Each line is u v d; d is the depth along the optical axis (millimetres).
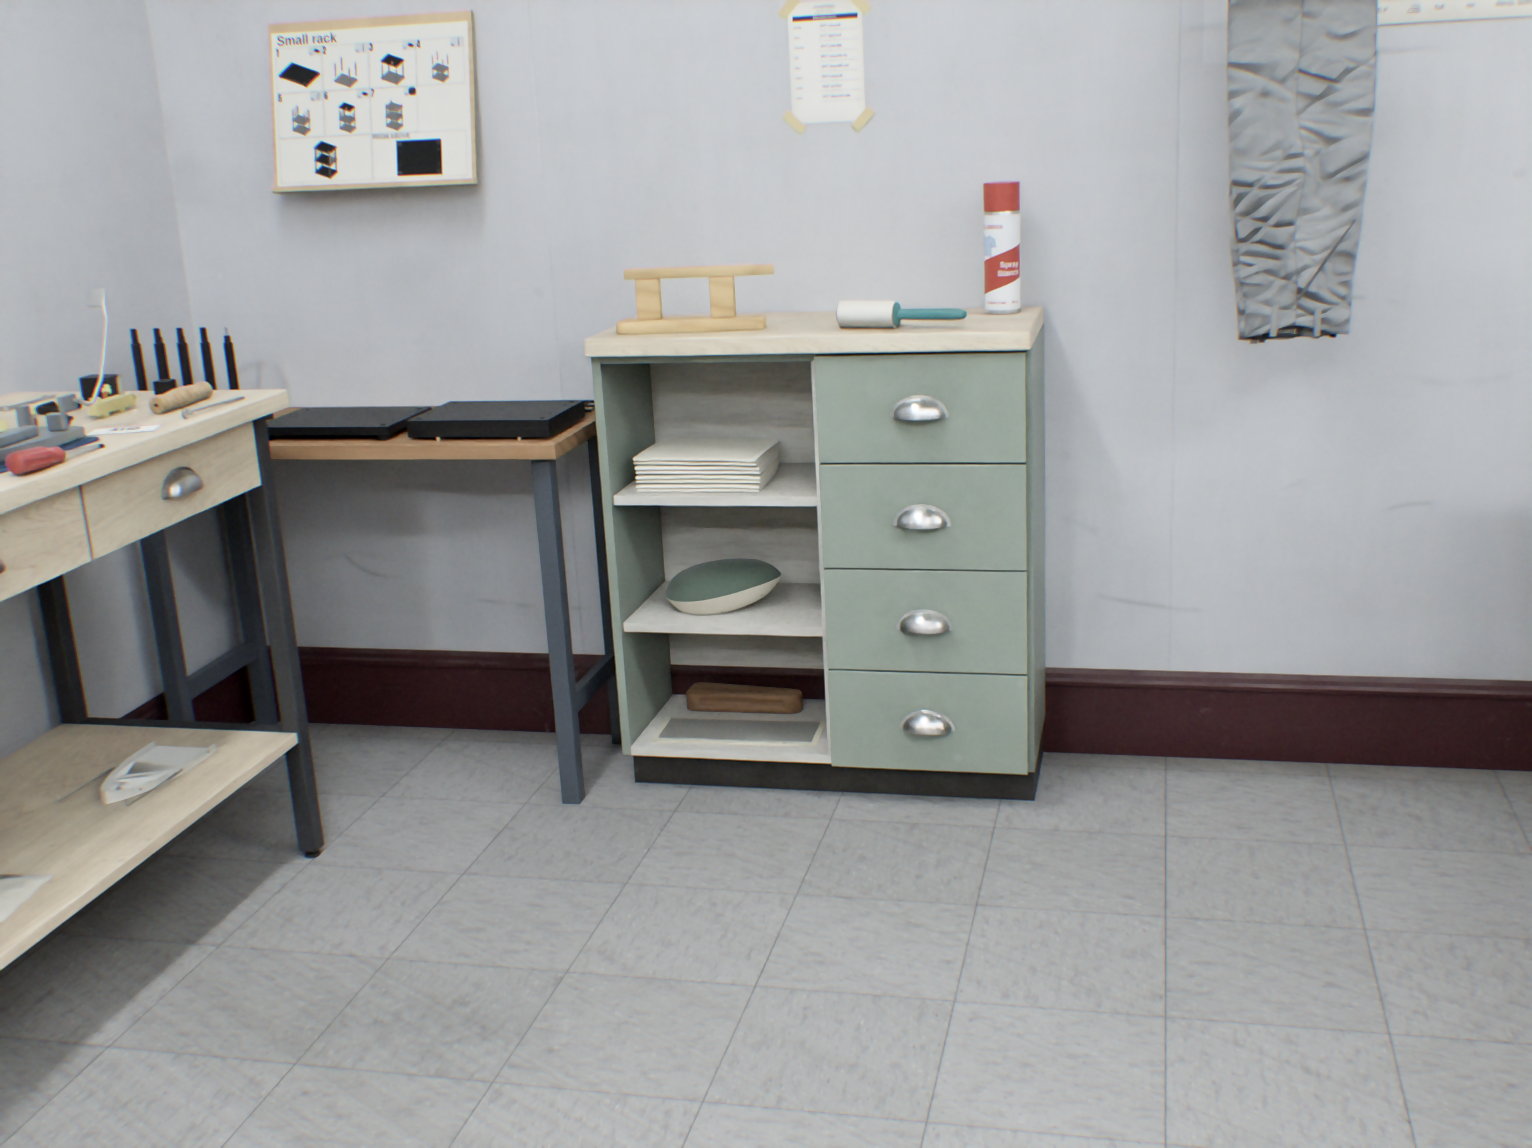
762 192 3170
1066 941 2601
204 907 2866
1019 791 3120
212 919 2821
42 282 3048
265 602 2899
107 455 2360
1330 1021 2345
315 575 3630
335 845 3084
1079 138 3011
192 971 2650
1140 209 3022
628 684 3204
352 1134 2201
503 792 3285
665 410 3325
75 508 2345
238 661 3572
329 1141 2189
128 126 3294
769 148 3143
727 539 3374
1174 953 2549
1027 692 2991
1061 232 3065
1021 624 2953
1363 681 3163
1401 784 3107
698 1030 2405
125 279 3292
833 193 3140
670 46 3131
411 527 3544
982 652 2984
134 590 3337
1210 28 2909
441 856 3015
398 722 3670
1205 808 3049
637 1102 2239
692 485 3083
